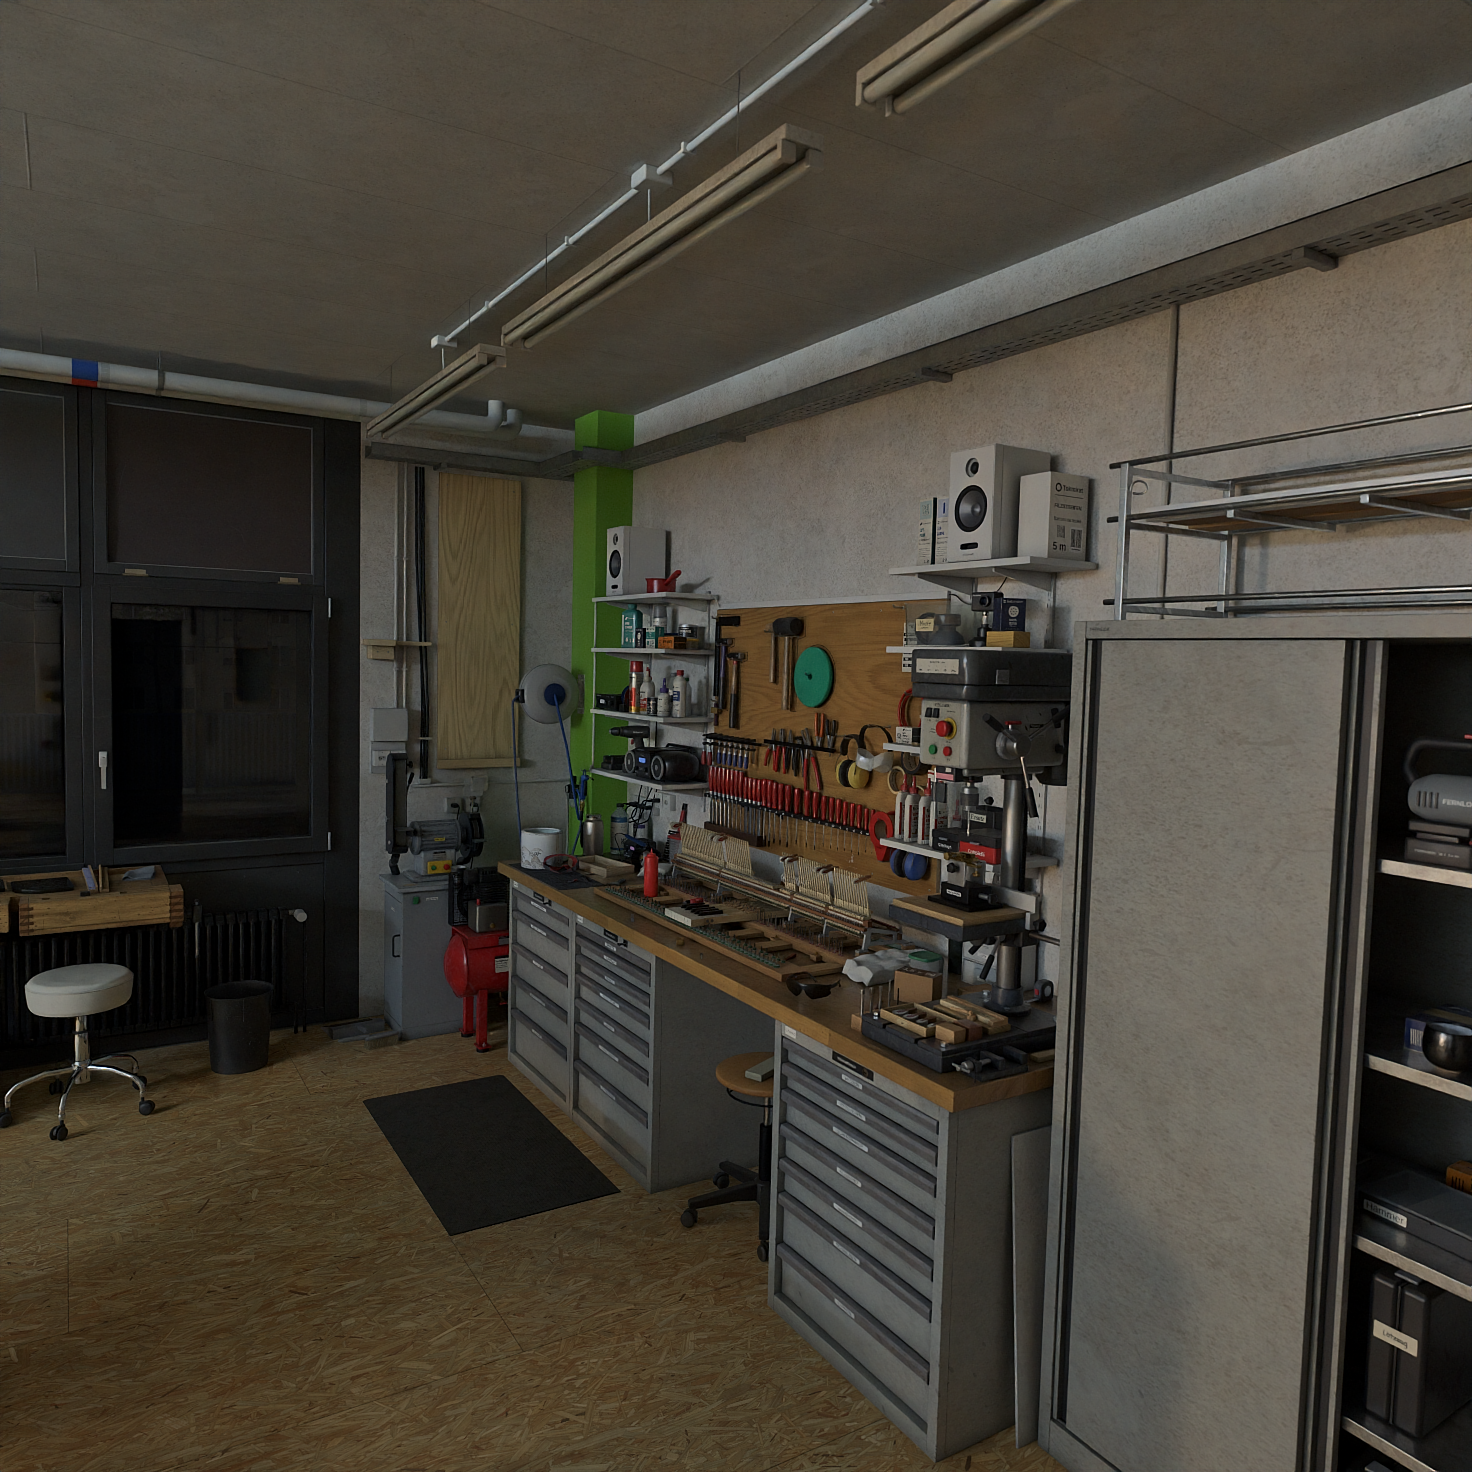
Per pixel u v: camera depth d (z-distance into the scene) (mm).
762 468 4460
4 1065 4714
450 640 5576
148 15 2087
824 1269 2933
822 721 4058
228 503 5052
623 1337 2967
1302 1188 2035
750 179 2129
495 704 5724
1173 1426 2280
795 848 4255
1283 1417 2072
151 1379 2750
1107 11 1997
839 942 3408
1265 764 2087
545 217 3005
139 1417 2614
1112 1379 2413
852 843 3946
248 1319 3005
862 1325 2757
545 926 4620
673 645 4607
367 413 4901
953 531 3141
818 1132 2949
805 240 3123
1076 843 2476
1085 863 2475
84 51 2220
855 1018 2822
